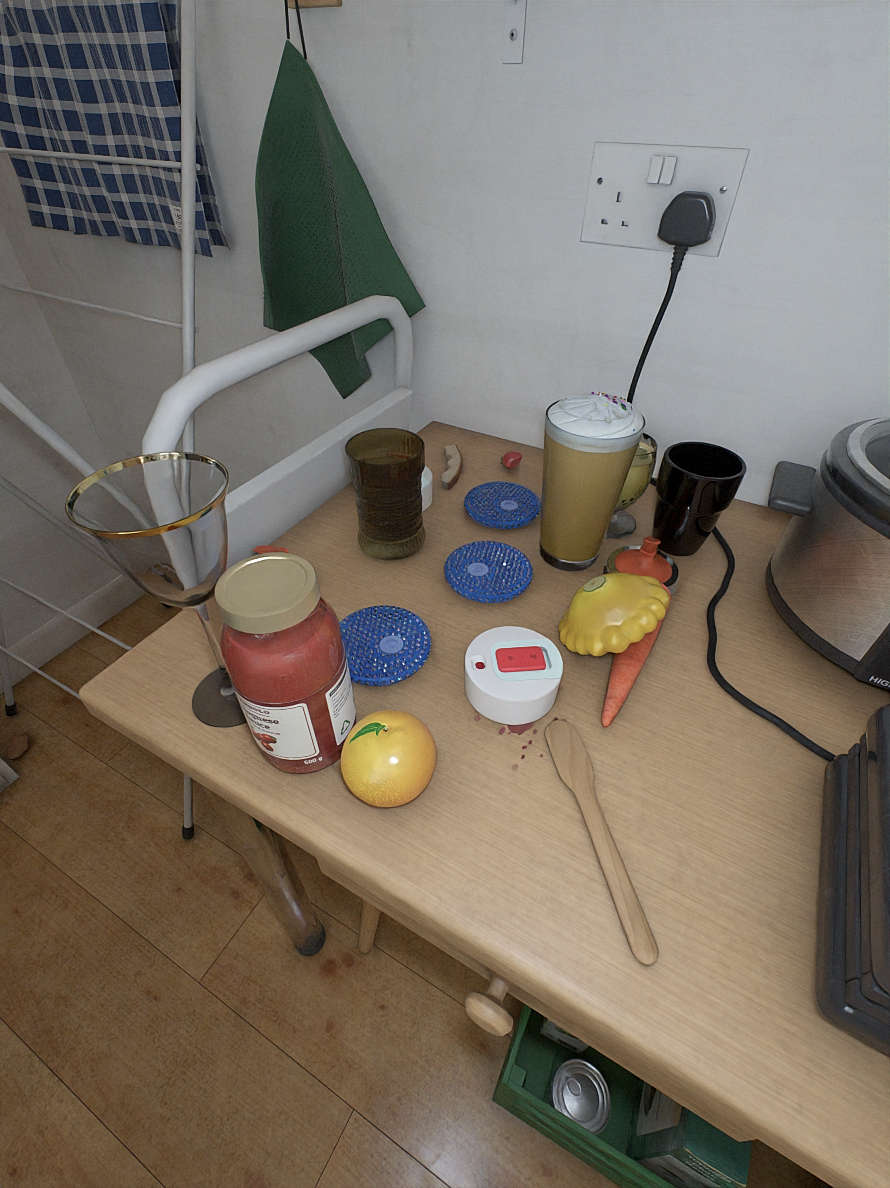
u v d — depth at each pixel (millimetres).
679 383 648
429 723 441
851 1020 280
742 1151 584
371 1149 787
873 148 465
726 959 323
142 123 741
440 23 558
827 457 464
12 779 1192
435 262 705
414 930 426
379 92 621
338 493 692
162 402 448
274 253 744
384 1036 881
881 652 427
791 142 487
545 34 524
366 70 615
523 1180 766
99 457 1399
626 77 514
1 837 1107
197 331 752
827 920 315
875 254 503
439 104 600
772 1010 305
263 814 393
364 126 650
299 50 636
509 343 720
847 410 584
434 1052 867
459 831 377
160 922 998
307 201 715
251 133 722
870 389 563
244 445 1115
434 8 553
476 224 654
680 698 463
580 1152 745
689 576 581
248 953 963
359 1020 896
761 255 543
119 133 773
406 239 705
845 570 436
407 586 563
